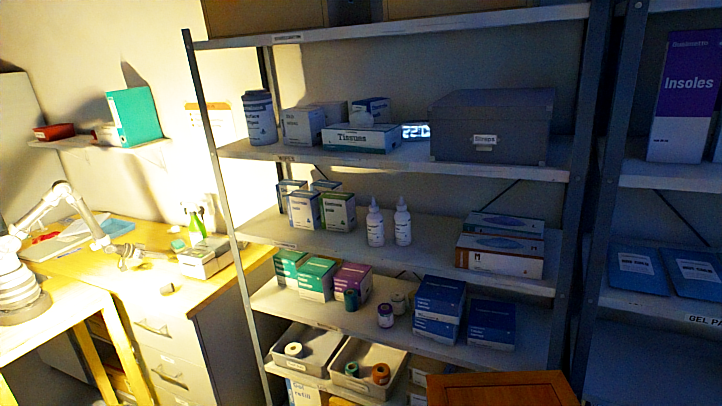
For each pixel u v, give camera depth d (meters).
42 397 2.364
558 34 1.183
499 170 1.009
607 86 1.157
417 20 0.960
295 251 1.737
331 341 1.895
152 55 1.928
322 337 1.926
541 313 1.467
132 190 2.415
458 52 1.322
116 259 1.989
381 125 1.250
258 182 1.937
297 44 1.569
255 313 1.907
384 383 1.628
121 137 1.924
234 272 1.787
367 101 1.337
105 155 2.402
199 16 1.722
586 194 1.289
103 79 2.150
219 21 1.231
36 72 2.392
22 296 1.497
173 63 1.889
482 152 1.031
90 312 1.601
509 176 1.004
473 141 1.029
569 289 1.041
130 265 1.921
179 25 1.788
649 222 1.264
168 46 1.863
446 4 0.953
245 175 1.957
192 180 2.142
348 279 1.574
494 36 1.259
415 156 1.150
